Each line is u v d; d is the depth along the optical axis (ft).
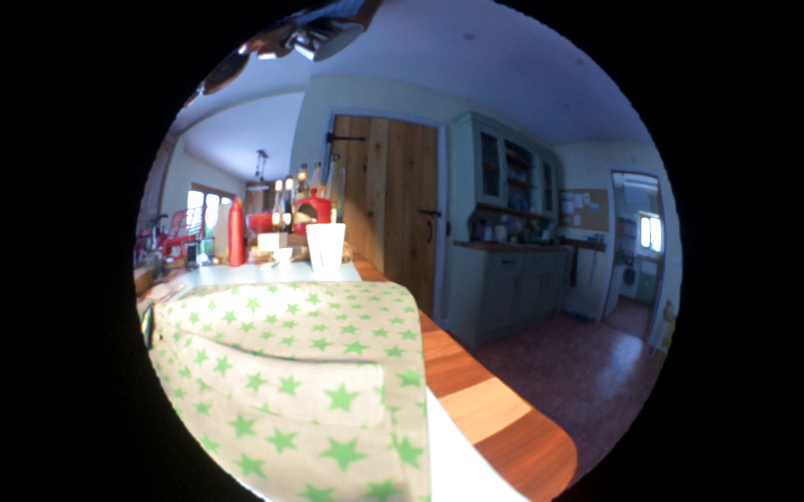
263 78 2.838
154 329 0.179
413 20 1.809
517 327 6.309
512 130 5.261
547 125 5.730
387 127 4.953
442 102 5.307
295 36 0.825
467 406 0.330
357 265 1.728
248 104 3.630
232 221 1.366
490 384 0.389
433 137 5.459
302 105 3.948
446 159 5.665
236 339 0.442
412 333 0.630
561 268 6.566
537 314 6.385
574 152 6.319
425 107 5.171
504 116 6.188
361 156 4.902
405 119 5.022
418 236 5.860
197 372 0.217
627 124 1.881
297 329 0.584
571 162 6.682
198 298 0.479
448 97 5.333
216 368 0.266
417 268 6.022
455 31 2.106
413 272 6.001
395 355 0.503
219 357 0.296
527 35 1.307
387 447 0.224
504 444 0.217
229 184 10.438
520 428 0.244
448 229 6.032
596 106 2.621
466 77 4.181
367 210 5.242
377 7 0.837
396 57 3.444
